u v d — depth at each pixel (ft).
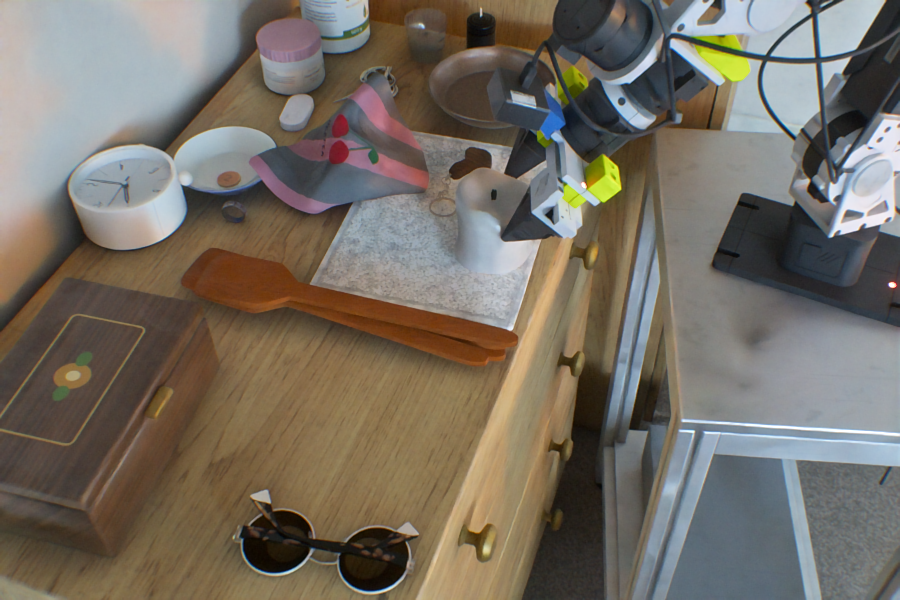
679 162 3.748
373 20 4.356
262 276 2.806
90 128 3.034
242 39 3.801
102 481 2.141
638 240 4.221
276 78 3.516
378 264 2.931
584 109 2.543
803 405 2.930
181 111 3.507
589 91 2.534
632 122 2.512
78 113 2.962
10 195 2.763
